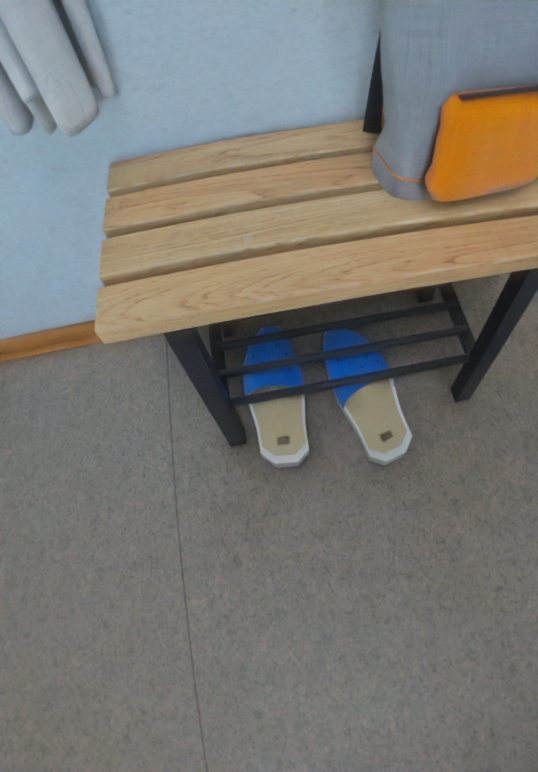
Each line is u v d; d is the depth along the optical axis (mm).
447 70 394
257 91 607
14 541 794
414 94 426
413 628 707
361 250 513
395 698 655
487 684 655
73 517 816
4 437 898
